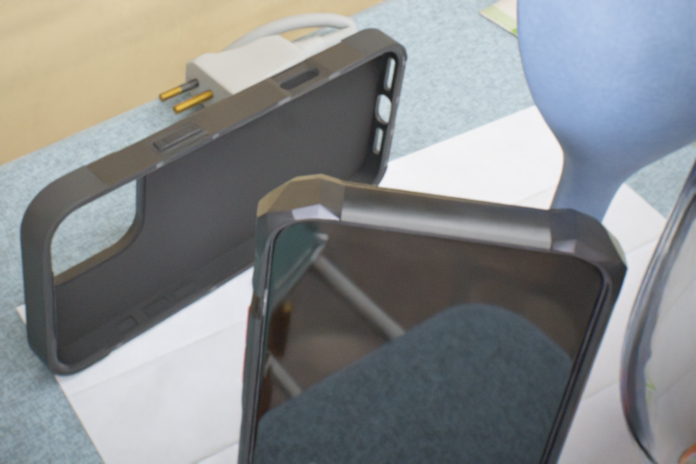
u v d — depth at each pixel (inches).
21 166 18.67
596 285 10.05
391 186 18.92
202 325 16.48
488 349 10.68
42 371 15.70
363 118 18.06
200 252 16.86
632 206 18.97
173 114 19.90
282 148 16.95
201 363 15.98
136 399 15.46
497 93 20.98
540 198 18.96
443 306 10.42
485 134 20.07
